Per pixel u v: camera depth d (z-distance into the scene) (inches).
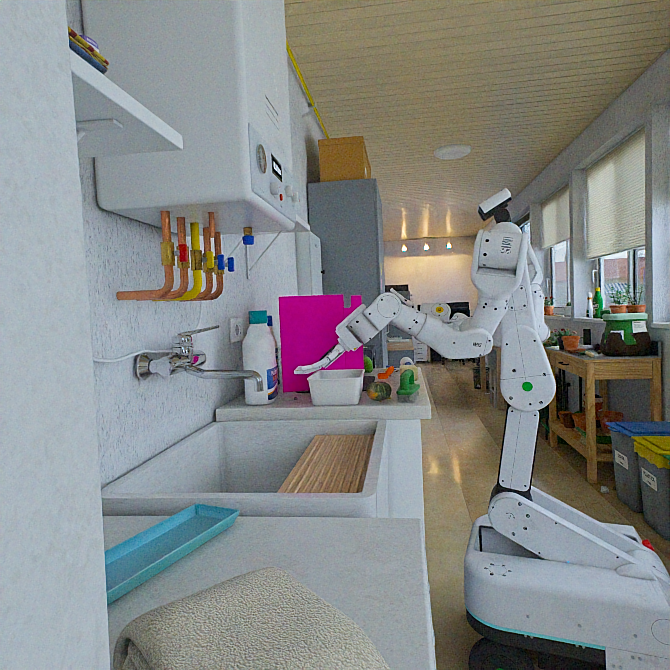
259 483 56.87
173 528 30.74
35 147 6.07
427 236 420.98
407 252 436.29
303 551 27.50
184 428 51.79
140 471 40.43
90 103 24.06
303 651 16.57
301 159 119.36
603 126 157.84
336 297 69.20
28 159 5.95
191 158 36.83
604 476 134.45
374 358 110.58
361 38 108.42
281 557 26.95
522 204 263.37
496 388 225.37
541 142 185.07
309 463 45.47
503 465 65.45
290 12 98.12
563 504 68.09
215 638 17.42
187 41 36.41
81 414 6.70
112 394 39.45
